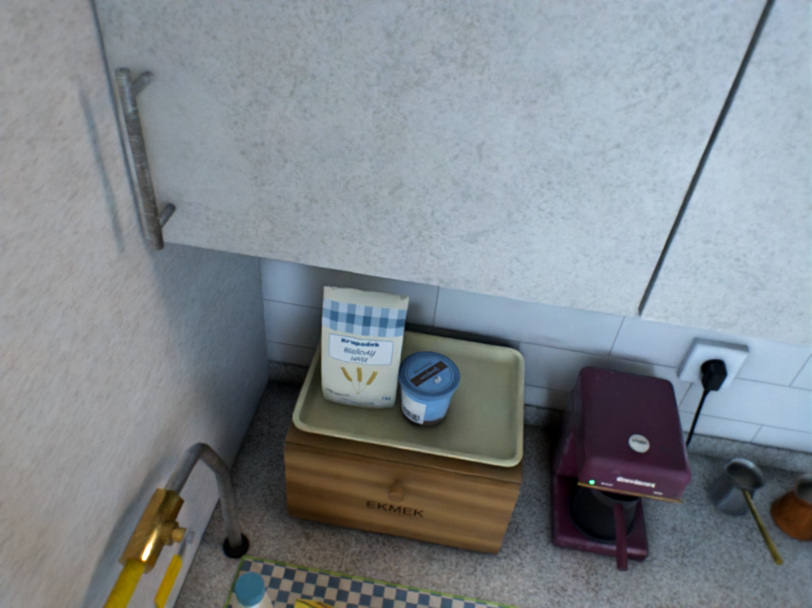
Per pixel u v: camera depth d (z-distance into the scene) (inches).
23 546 21.52
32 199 19.15
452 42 19.46
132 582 25.60
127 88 20.14
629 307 24.78
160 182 24.27
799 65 18.46
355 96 20.99
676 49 18.66
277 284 43.76
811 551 42.88
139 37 20.79
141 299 27.04
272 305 45.06
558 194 22.16
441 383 36.38
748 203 21.36
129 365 26.92
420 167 22.28
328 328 35.05
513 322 42.84
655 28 18.39
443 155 21.87
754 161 20.43
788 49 18.23
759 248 22.36
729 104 19.54
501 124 20.87
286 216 24.41
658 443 37.15
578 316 41.72
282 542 40.19
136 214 25.47
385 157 22.23
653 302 24.46
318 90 21.04
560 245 23.46
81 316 22.75
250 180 23.63
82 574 25.81
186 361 33.02
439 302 42.68
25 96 18.15
